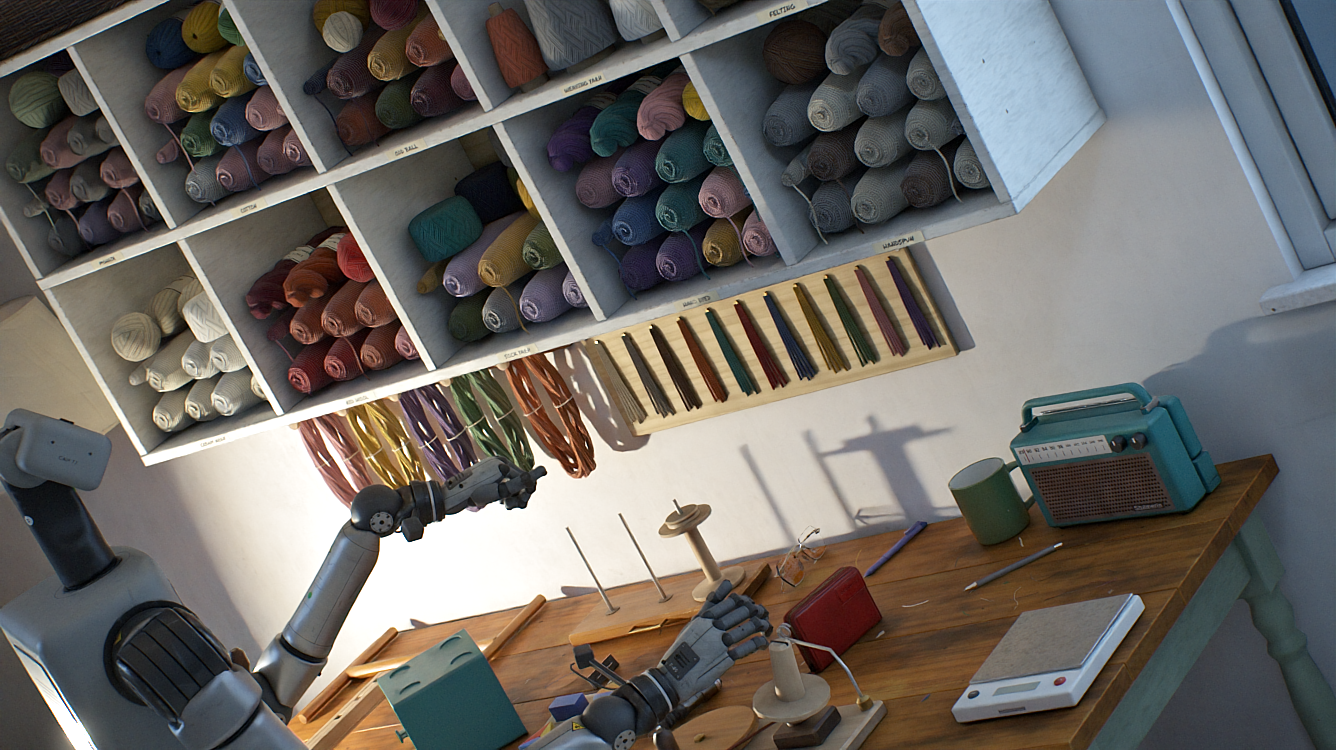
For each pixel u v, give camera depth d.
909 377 3.874
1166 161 3.493
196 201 4.122
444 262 3.964
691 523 4.002
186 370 4.289
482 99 3.659
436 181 4.026
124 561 3.397
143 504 4.897
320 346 4.164
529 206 3.804
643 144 3.658
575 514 4.350
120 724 3.297
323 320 4.059
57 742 5.400
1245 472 3.584
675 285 3.726
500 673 4.254
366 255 3.913
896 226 3.456
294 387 4.155
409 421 4.344
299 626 3.851
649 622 4.088
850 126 3.489
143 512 4.908
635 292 3.791
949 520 3.931
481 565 4.521
